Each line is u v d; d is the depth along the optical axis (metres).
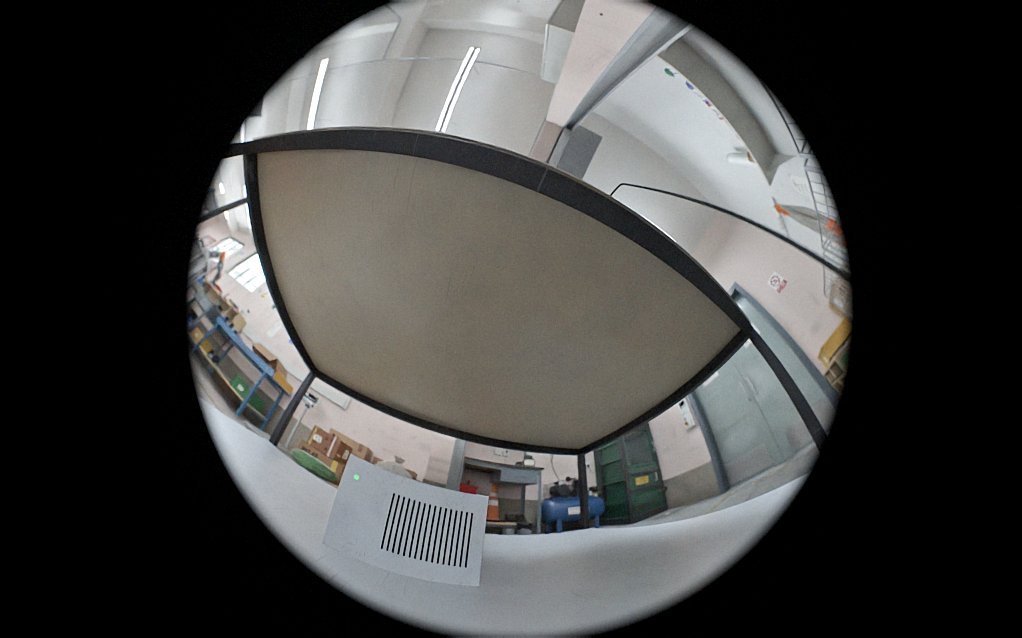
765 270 1.319
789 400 0.740
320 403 1.639
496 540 0.484
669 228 2.571
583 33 0.194
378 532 0.152
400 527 0.179
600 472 2.208
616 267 0.388
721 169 1.130
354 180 0.284
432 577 0.121
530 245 0.375
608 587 0.103
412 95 1.550
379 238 0.369
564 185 0.269
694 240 2.603
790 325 0.906
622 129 1.812
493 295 0.447
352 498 0.177
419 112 1.744
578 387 0.654
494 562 0.250
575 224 0.344
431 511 0.228
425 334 0.537
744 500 0.429
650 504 1.470
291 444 1.043
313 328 0.586
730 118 0.396
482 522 0.242
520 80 1.516
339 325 0.552
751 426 1.095
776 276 1.148
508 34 1.000
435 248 0.384
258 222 0.272
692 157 1.380
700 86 0.351
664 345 0.520
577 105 0.724
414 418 0.944
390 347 0.589
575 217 0.336
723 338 0.497
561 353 0.550
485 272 0.414
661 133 1.359
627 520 1.337
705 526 0.193
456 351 0.570
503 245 0.377
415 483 0.259
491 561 0.255
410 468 1.680
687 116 0.807
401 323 0.518
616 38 0.172
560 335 0.509
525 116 1.856
